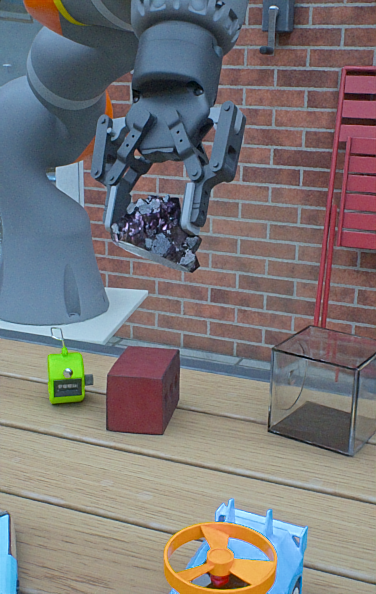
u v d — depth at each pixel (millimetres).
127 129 660
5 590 425
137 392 644
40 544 500
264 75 2586
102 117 670
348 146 2448
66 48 1151
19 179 1383
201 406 710
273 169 2652
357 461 616
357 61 2459
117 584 463
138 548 498
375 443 651
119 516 536
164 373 649
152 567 479
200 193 606
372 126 2440
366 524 531
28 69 1221
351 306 2661
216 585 388
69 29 1014
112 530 517
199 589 361
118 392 647
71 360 698
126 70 1145
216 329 2887
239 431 663
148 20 643
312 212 2635
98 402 715
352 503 557
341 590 461
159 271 2922
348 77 2464
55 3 946
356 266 2620
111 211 641
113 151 674
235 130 614
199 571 377
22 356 823
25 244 1419
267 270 2750
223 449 631
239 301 2822
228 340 2878
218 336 2891
